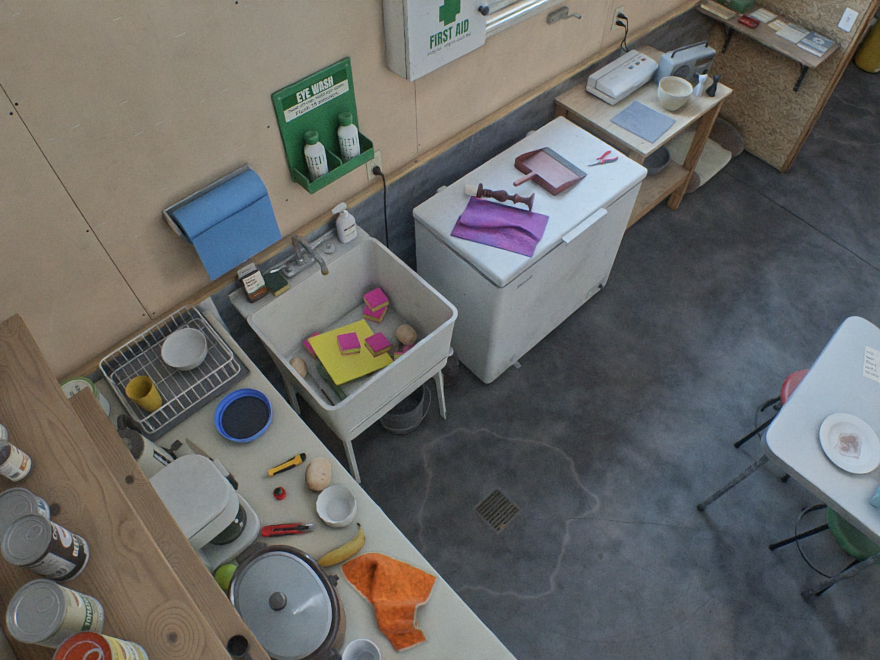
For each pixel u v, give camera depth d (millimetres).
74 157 1477
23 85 1279
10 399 1018
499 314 2451
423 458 2755
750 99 3719
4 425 989
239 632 1084
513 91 2655
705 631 2330
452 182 2727
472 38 2062
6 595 833
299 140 1968
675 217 3609
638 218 3249
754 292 3292
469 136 2591
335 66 1873
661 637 2322
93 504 916
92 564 864
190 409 1891
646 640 2317
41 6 1202
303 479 1769
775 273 3370
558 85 2824
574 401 2917
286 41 1704
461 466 2734
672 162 3420
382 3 1848
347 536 1676
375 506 1725
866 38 4474
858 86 4462
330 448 2781
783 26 3177
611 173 2580
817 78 3311
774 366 3025
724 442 2793
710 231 3548
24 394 1024
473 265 2362
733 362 3039
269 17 1615
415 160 2464
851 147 4027
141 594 842
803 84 3397
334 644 1419
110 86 1428
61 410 1007
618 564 2487
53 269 1631
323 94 1913
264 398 1902
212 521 1409
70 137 1436
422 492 2666
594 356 3059
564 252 2520
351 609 1568
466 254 2333
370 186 2378
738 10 3242
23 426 989
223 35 1555
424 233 2495
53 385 1034
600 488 2674
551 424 2850
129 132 1543
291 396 2632
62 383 1812
